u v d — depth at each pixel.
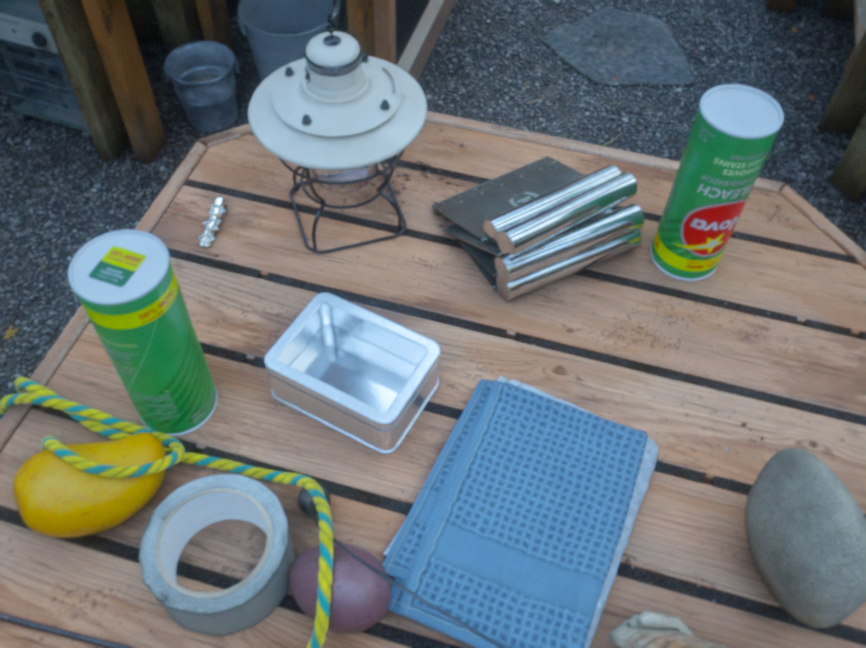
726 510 0.651
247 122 2.163
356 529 0.637
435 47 2.369
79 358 0.729
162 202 0.847
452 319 0.763
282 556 0.574
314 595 0.555
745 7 2.520
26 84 2.098
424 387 0.682
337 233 0.825
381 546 0.629
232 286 0.782
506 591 0.586
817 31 2.452
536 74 2.303
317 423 0.693
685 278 0.792
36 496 0.587
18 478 0.599
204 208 0.843
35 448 0.675
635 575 0.619
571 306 0.773
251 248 0.811
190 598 0.555
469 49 2.370
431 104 2.216
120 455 0.614
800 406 0.711
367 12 2.029
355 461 0.672
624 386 0.720
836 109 2.116
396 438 0.669
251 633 0.589
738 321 0.765
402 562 0.605
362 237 0.822
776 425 0.699
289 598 0.605
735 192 0.701
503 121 2.181
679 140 2.148
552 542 0.608
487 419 0.670
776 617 0.602
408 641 0.588
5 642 0.582
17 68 2.005
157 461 0.618
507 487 0.634
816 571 0.537
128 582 0.609
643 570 0.621
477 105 2.221
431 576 0.592
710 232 0.740
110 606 0.599
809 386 0.723
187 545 0.628
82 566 0.616
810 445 0.688
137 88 1.916
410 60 2.150
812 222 0.848
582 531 0.613
